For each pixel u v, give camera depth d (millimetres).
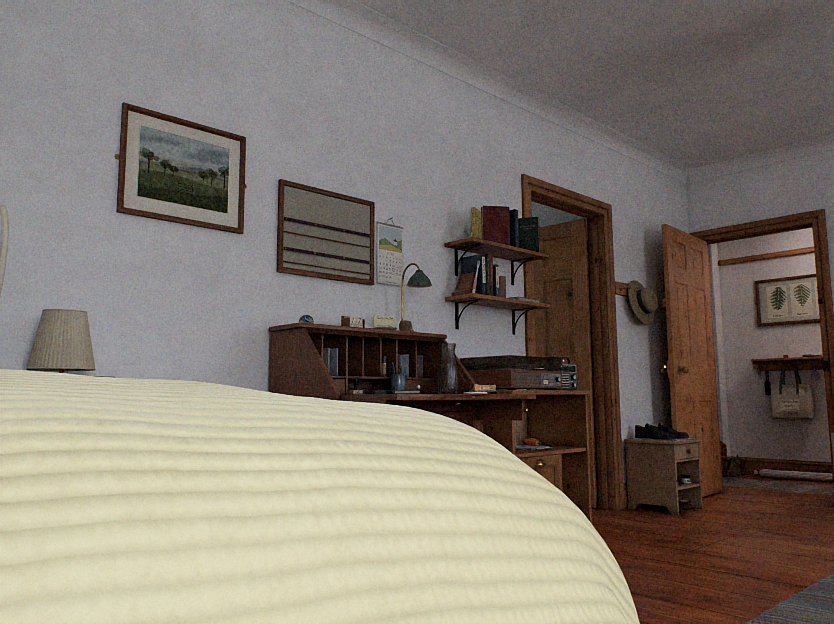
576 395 3694
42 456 268
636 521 4119
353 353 2965
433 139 3653
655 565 3050
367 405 493
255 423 362
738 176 5450
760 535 3690
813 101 4371
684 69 3932
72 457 275
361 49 3357
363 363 2918
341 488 338
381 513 342
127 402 346
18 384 351
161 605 250
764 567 3005
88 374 2342
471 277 3556
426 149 3608
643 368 4958
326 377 2512
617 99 4325
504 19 3401
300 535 302
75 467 271
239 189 2806
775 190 5237
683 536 3675
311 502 319
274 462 331
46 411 301
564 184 4479
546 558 405
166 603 252
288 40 3059
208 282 2680
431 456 410
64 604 230
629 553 3284
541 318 5002
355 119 3287
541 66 3887
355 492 341
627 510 4515
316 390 2551
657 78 4042
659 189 5404
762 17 3396
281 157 2973
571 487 3668
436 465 402
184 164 2652
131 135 2520
